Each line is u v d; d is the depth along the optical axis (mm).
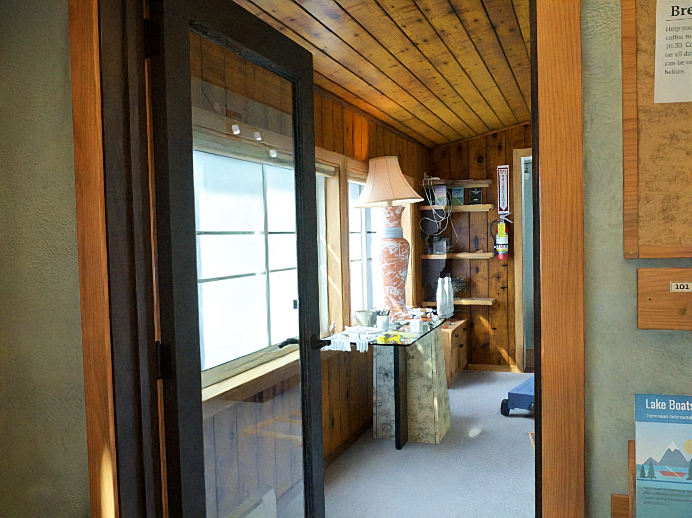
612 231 1034
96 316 1400
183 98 1578
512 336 6072
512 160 5986
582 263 1036
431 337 4020
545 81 1042
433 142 6004
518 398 4548
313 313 2338
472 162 6120
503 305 6086
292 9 2535
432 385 4034
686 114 976
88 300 1406
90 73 1371
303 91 2267
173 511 1569
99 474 1421
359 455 3867
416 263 5762
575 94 1026
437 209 5855
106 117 1392
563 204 1042
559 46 1031
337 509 3101
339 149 3940
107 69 1395
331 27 2797
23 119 1469
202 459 1645
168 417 1559
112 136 1410
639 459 963
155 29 1513
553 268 1053
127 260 1455
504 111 5289
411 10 2797
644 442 965
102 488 1421
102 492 1421
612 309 1041
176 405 1549
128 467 1451
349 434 4072
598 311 1049
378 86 3830
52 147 1443
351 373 4115
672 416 959
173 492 1566
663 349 1016
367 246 4776
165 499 2265
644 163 1000
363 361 4345
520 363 6043
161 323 1551
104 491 1419
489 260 6111
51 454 1493
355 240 4630
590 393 1060
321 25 2753
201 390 1647
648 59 990
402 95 4141
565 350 1053
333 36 2905
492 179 6060
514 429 4297
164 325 1549
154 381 1544
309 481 2314
